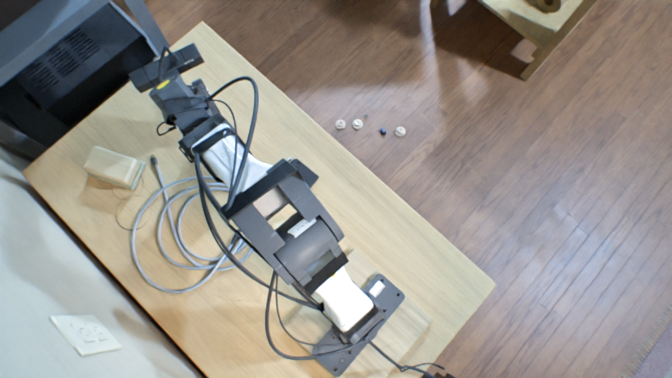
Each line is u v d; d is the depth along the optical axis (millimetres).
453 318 878
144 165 935
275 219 921
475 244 1746
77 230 903
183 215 918
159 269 888
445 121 1881
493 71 1951
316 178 933
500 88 1930
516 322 1672
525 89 1931
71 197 921
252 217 495
